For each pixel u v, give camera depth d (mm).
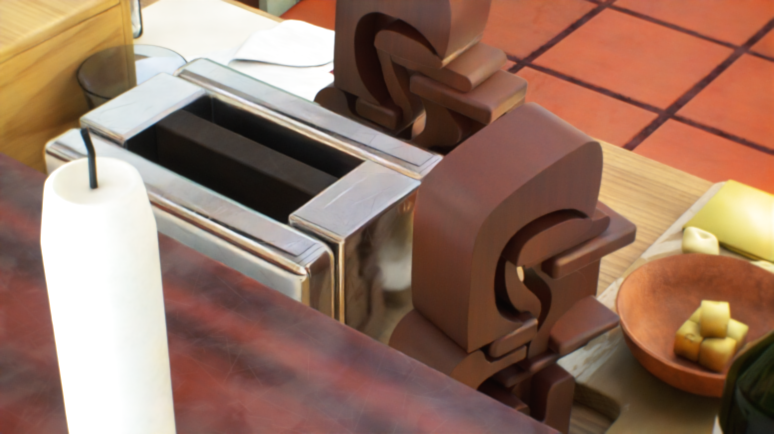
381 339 993
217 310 744
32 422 676
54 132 1171
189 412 683
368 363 712
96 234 259
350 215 926
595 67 3276
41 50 1127
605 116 3105
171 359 713
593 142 876
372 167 971
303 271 887
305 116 1023
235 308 746
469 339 894
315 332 731
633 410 1016
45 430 672
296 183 959
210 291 757
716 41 3388
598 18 3467
